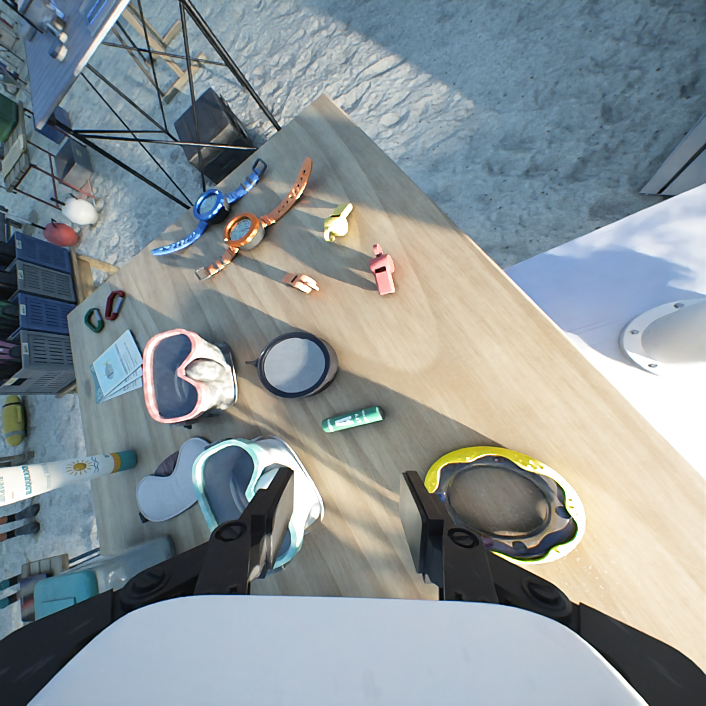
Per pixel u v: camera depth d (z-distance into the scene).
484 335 0.234
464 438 0.229
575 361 0.204
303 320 0.319
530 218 0.896
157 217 1.917
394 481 0.248
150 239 1.914
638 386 0.310
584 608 0.067
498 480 0.214
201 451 0.347
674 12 0.811
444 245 0.260
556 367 0.209
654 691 0.050
